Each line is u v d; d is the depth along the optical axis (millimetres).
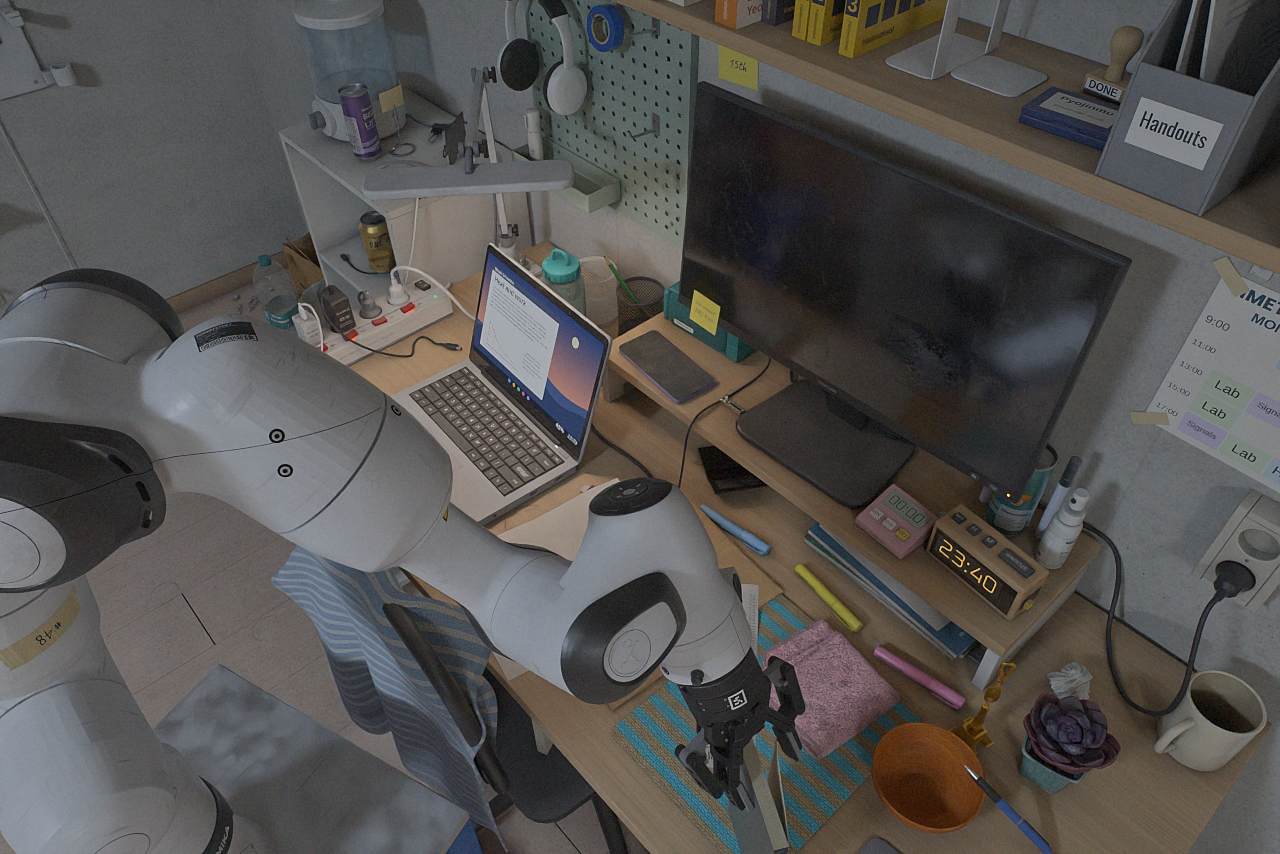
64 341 502
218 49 2530
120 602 2082
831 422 1267
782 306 1158
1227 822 1215
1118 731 1064
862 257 1033
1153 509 1065
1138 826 987
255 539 2208
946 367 1016
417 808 1003
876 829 987
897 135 1080
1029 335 924
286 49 2375
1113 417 1045
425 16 1765
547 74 1401
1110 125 742
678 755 814
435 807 1004
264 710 1088
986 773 1030
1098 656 1135
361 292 1550
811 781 1023
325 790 1018
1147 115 665
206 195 2722
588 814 1729
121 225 2602
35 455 447
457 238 1722
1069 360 904
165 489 516
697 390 1322
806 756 1043
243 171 2760
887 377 1084
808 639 1143
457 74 1780
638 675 689
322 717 1875
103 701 692
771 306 1173
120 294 556
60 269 2553
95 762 647
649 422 1439
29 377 477
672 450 1395
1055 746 968
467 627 1045
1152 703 1089
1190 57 659
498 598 747
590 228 1688
